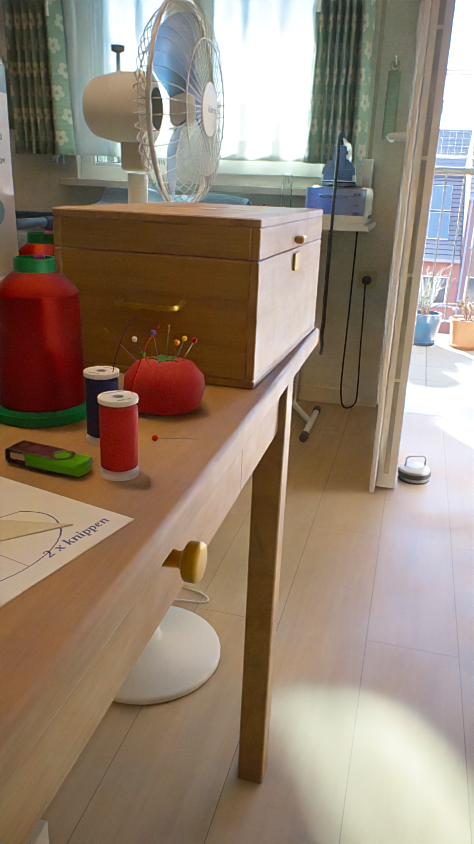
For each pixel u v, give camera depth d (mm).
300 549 1808
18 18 2695
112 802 1056
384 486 2144
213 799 1068
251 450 744
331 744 1183
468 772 1137
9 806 307
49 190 3057
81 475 425
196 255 598
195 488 425
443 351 4078
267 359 661
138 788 1082
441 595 1629
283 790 1089
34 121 2834
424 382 3410
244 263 588
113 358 653
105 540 356
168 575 498
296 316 770
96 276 632
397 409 2055
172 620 1445
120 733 1187
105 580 321
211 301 607
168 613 1477
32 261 491
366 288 2833
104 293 635
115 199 2567
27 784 322
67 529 364
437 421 2846
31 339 493
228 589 1618
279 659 1388
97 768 1115
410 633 1486
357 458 2426
